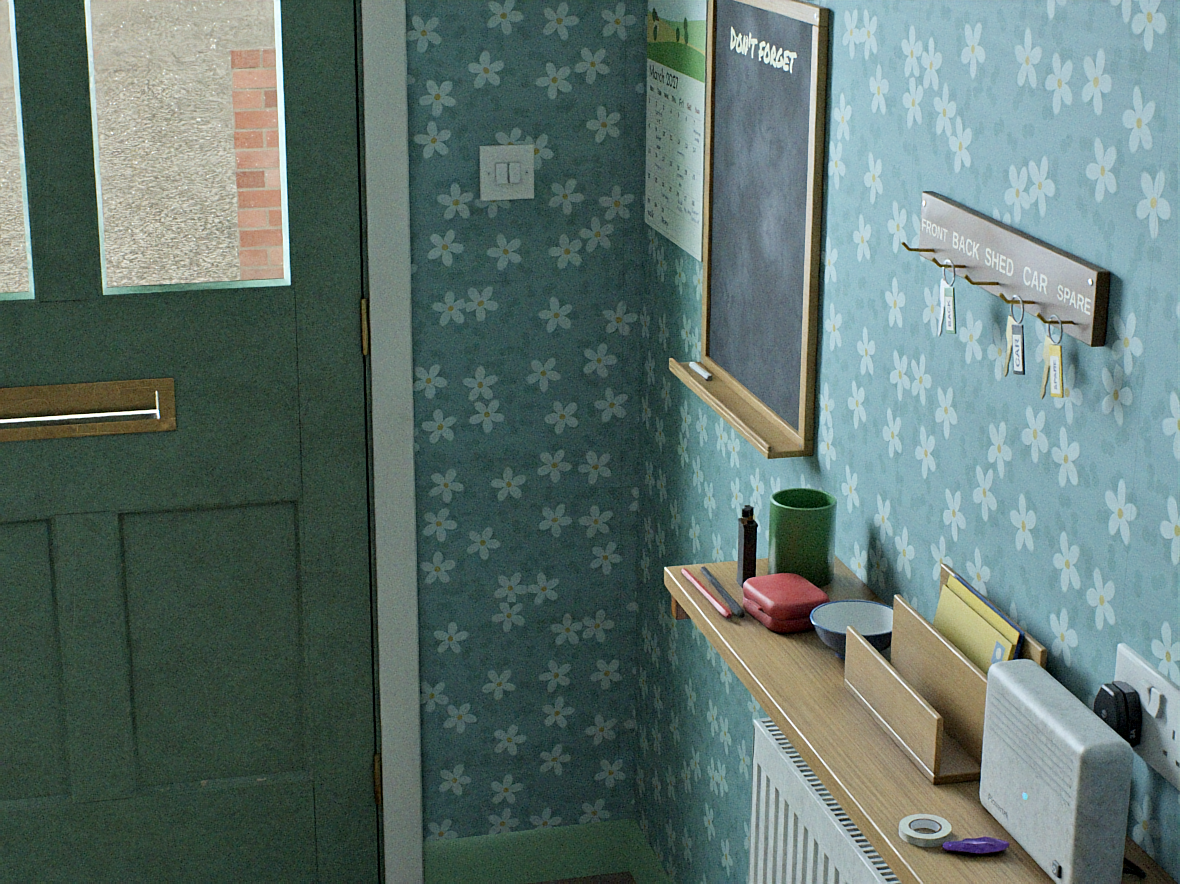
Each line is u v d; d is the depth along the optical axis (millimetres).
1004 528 2133
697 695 3256
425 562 3461
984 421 2162
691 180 3084
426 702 3535
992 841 1885
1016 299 2035
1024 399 2067
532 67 3266
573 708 3608
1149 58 1785
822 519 2480
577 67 3284
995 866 1859
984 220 2094
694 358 3147
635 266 3404
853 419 2525
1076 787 1760
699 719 3254
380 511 3405
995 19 2070
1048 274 1965
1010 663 1914
